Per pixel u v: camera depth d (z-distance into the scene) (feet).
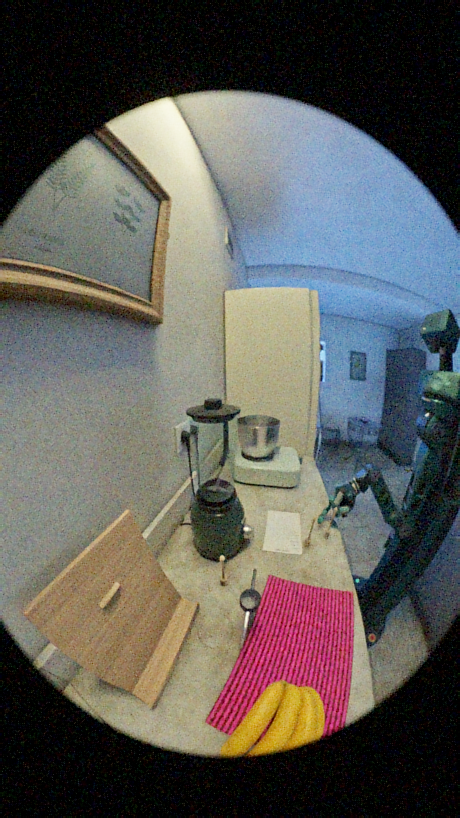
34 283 0.277
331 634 0.597
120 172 0.391
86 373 0.753
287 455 2.723
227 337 3.318
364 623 1.387
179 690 0.362
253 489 2.446
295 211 2.519
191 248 1.673
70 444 0.672
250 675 0.471
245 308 3.072
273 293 2.841
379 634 1.041
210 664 0.549
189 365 2.038
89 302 0.613
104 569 0.551
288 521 1.791
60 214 0.244
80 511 0.701
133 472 1.200
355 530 4.355
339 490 1.614
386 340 8.296
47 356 0.490
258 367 3.287
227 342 3.342
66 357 0.604
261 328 3.087
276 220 2.987
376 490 1.408
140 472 1.283
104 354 0.866
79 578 0.412
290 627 0.740
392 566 1.401
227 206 2.630
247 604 0.707
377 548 3.377
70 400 0.663
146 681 0.351
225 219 2.780
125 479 1.111
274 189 1.981
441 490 0.862
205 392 2.595
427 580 1.176
